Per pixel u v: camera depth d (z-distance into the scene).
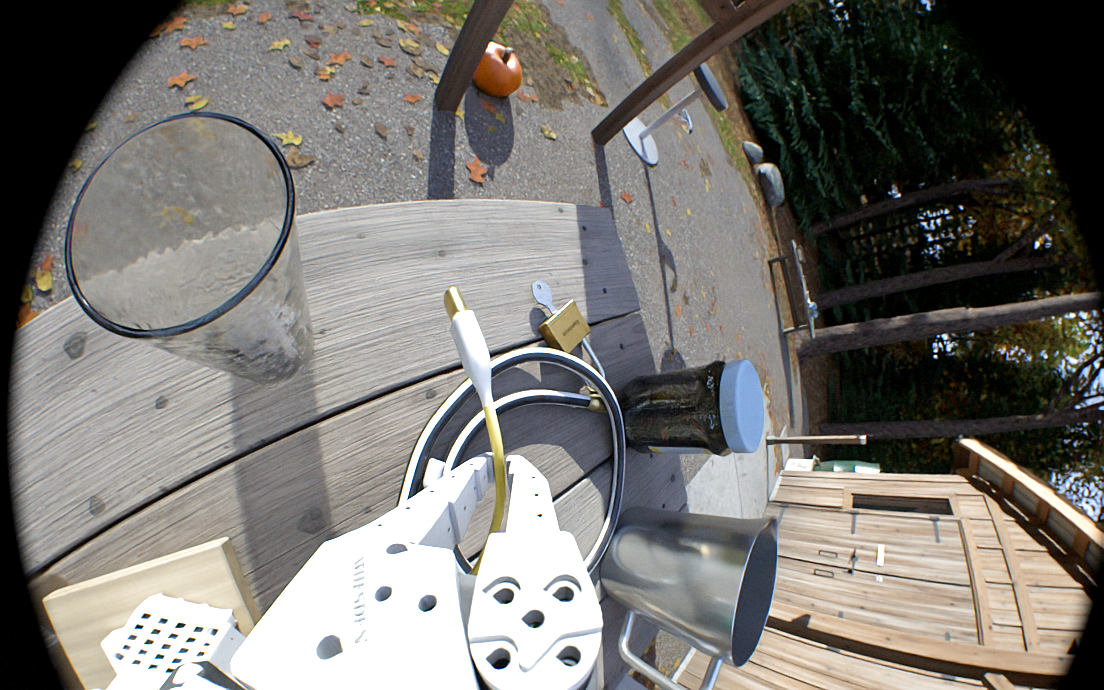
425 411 0.223
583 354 0.329
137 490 0.099
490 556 0.051
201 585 0.111
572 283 0.322
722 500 2.378
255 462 0.149
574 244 0.325
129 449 0.096
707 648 0.225
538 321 0.292
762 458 3.141
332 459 0.181
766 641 1.845
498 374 0.254
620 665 0.361
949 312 2.833
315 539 0.171
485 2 0.558
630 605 0.303
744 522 0.257
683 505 0.465
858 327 4.050
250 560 0.143
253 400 0.149
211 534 0.128
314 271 0.171
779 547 2.604
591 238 0.344
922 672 1.021
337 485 0.182
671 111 1.583
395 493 0.207
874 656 0.748
